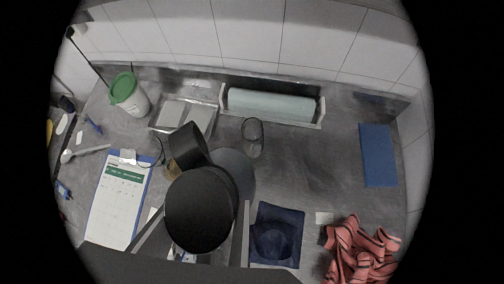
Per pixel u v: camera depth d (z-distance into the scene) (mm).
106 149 649
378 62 461
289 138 597
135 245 80
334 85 554
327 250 461
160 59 668
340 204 503
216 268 59
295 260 444
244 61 589
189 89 716
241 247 82
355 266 390
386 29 376
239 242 85
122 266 57
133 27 552
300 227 484
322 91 580
